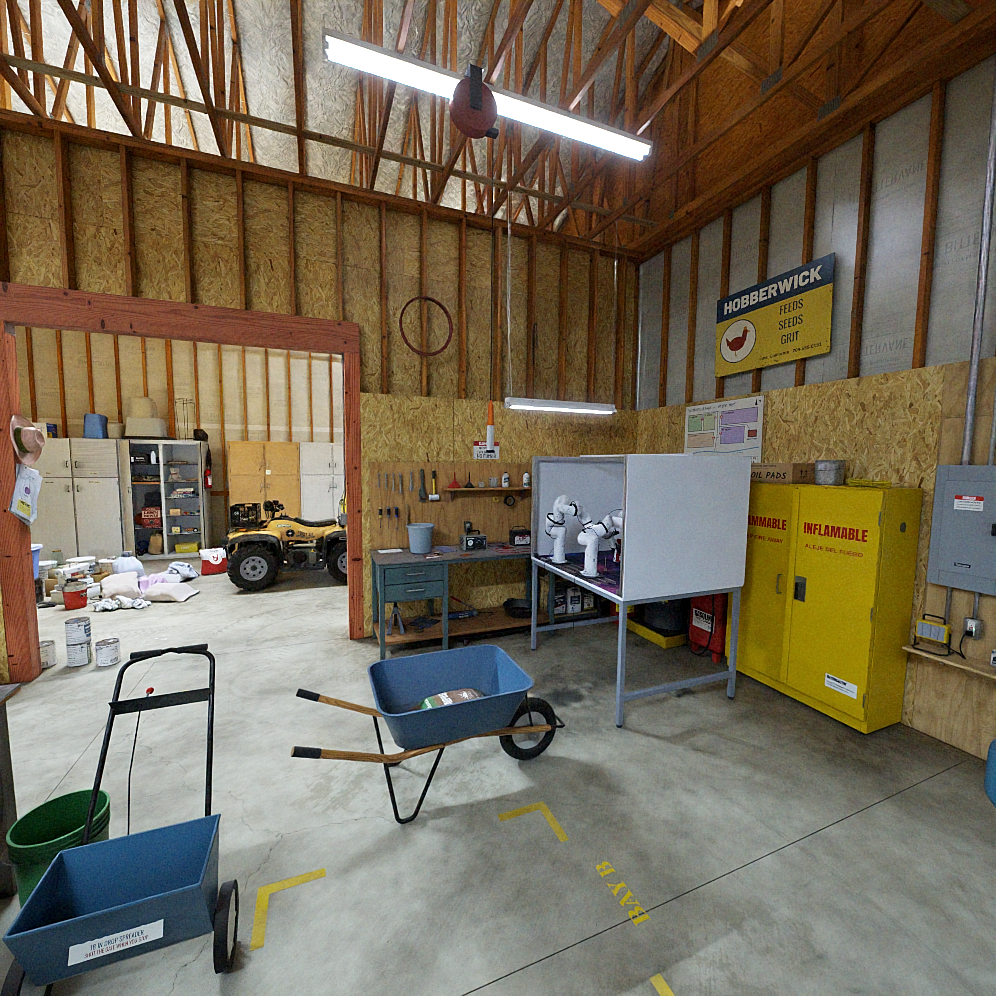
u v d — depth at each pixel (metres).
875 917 1.757
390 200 4.276
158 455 8.335
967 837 2.139
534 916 1.759
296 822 2.207
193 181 3.799
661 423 5.191
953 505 2.718
